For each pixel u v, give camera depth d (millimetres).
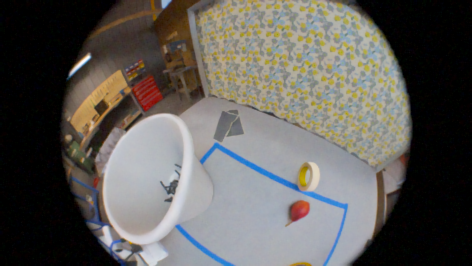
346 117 278
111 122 1451
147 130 215
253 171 370
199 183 181
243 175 362
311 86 346
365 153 248
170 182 319
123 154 158
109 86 1051
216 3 221
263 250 158
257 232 212
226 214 264
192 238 191
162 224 61
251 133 501
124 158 159
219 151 442
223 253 158
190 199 135
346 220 123
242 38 354
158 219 140
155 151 264
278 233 197
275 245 165
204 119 596
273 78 438
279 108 527
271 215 248
